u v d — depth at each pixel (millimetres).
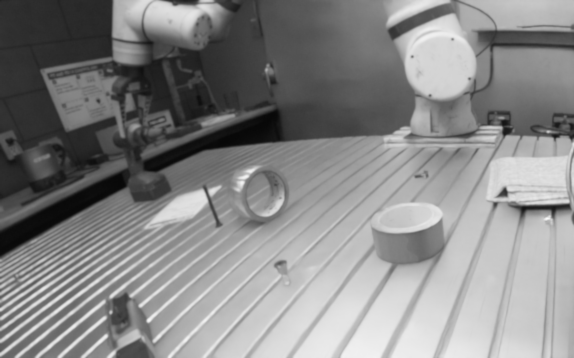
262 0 1509
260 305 424
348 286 454
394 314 409
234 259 521
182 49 1672
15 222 711
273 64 1707
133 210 766
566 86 1686
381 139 1117
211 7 668
